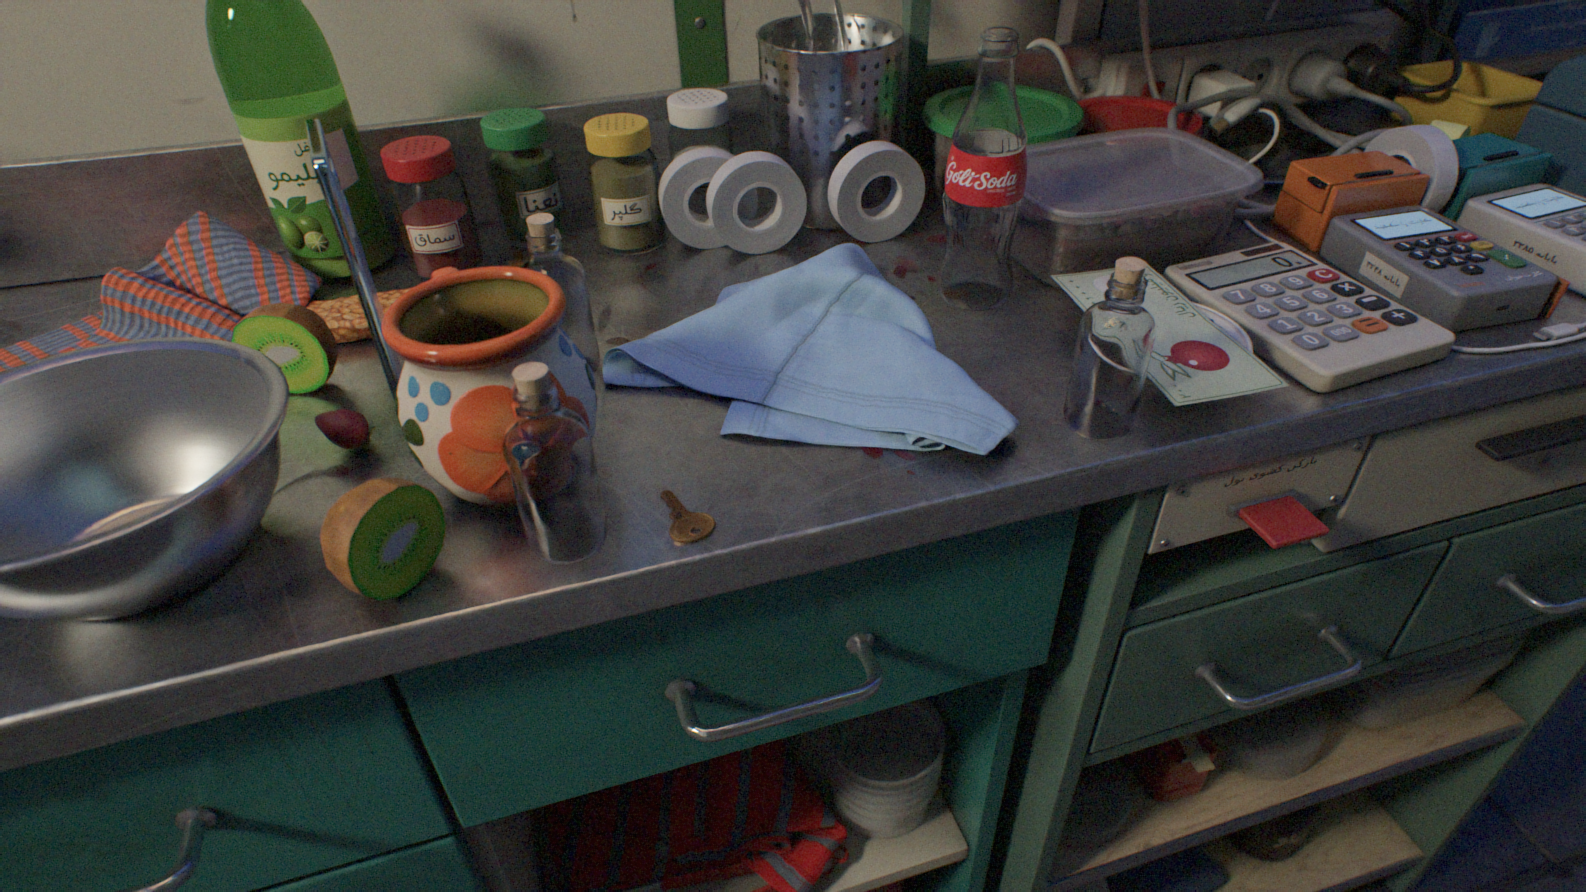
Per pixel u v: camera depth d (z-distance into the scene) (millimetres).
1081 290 617
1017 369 589
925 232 743
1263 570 649
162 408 500
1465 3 1131
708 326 596
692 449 531
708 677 546
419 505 439
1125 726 711
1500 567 746
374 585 427
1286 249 676
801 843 824
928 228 749
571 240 742
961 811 846
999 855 895
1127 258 485
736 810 867
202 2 677
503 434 449
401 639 434
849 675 588
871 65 676
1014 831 845
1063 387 573
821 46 760
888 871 828
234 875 521
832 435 536
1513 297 605
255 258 639
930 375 547
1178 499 562
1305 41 869
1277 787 934
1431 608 753
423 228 659
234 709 428
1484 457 642
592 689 522
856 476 510
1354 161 710
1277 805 918
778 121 710
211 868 512
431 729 501
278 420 432
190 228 633
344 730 482
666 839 845
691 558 464
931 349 567
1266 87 886
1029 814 804
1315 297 617
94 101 692
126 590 402
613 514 489
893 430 525
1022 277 683
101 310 665
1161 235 655
